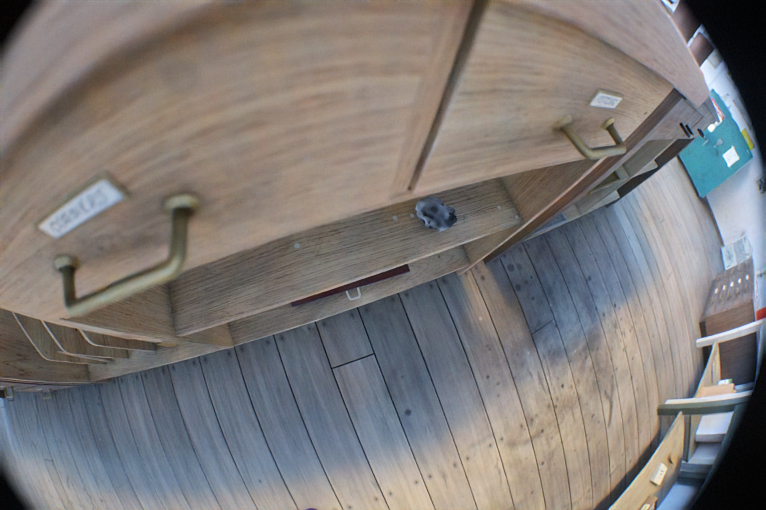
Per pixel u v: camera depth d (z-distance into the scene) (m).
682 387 0.751
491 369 0.824
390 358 0.827
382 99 0.111
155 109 0.071
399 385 0.800
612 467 0.647
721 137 0.756
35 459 0.423
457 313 0.883
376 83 0.101
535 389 0.800
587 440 0.715
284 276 0.468
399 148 0.151
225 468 0.665
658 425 0.689
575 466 0.676
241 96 0.085
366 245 0.494
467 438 0.743
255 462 0.685
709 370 0.572
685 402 0.572
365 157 0.150
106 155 0.074
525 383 0.808
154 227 0.129
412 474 0.699
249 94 0.085
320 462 0.706
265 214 0.167
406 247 0.497
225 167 0.116
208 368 0.777
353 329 0.851
